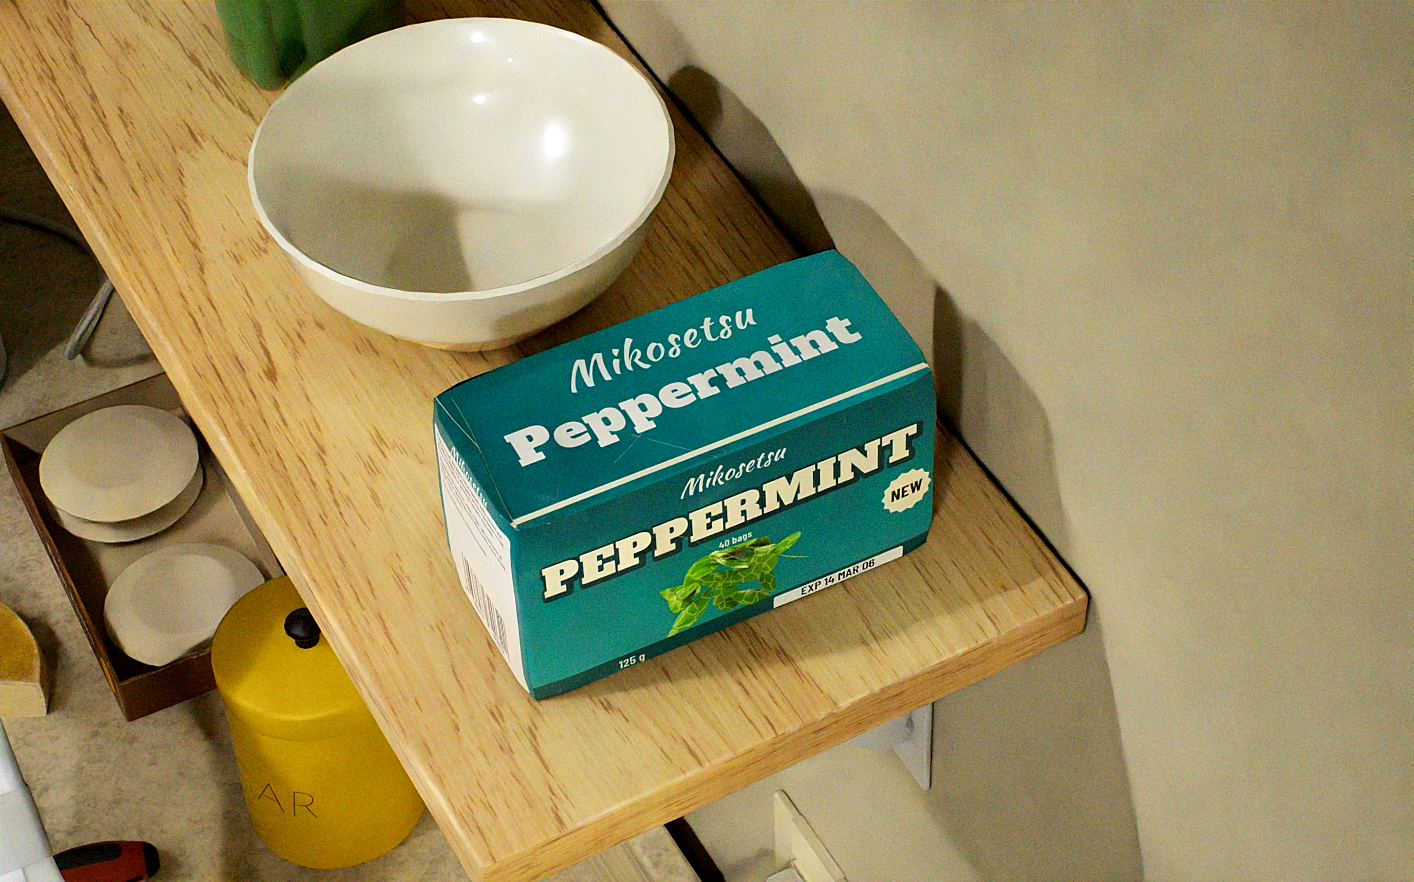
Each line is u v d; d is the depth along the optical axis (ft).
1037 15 2.778
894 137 3.161
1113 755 3.247
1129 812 3.265
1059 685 3.308
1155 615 3.025
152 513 5.587
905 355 3.013
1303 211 2.489
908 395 3.000
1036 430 3.115
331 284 3.215
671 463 2.924
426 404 3.347
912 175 3.156
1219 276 2.655
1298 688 2.809
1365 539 2.597
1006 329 3.090
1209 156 2.593
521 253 3.477
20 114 3.726
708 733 3.024
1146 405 2.872
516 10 3.807
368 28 3.665
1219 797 3.049
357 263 3.437
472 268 3.463
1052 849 3.504
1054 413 3.062
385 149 3.501
